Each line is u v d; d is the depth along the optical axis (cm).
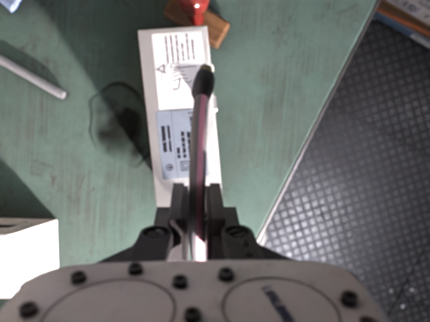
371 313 9.3
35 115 38.4
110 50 38.0
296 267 11.0
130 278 10.0
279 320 8.6
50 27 37.5
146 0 37.6
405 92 131.0
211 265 10.9
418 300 140.1
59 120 38.6
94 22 37.6
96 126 38.8
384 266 138.0
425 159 134.1
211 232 15.0
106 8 37.5
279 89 39.2
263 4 38.2
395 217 136.0
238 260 11.3
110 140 39.0
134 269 10.1
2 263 30.8
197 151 17.1
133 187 39.7
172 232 14.7
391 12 111.8
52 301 9.1
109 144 39.0
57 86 38.2
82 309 8.7
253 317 8.6
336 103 130.4
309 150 131.9
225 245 13.3
